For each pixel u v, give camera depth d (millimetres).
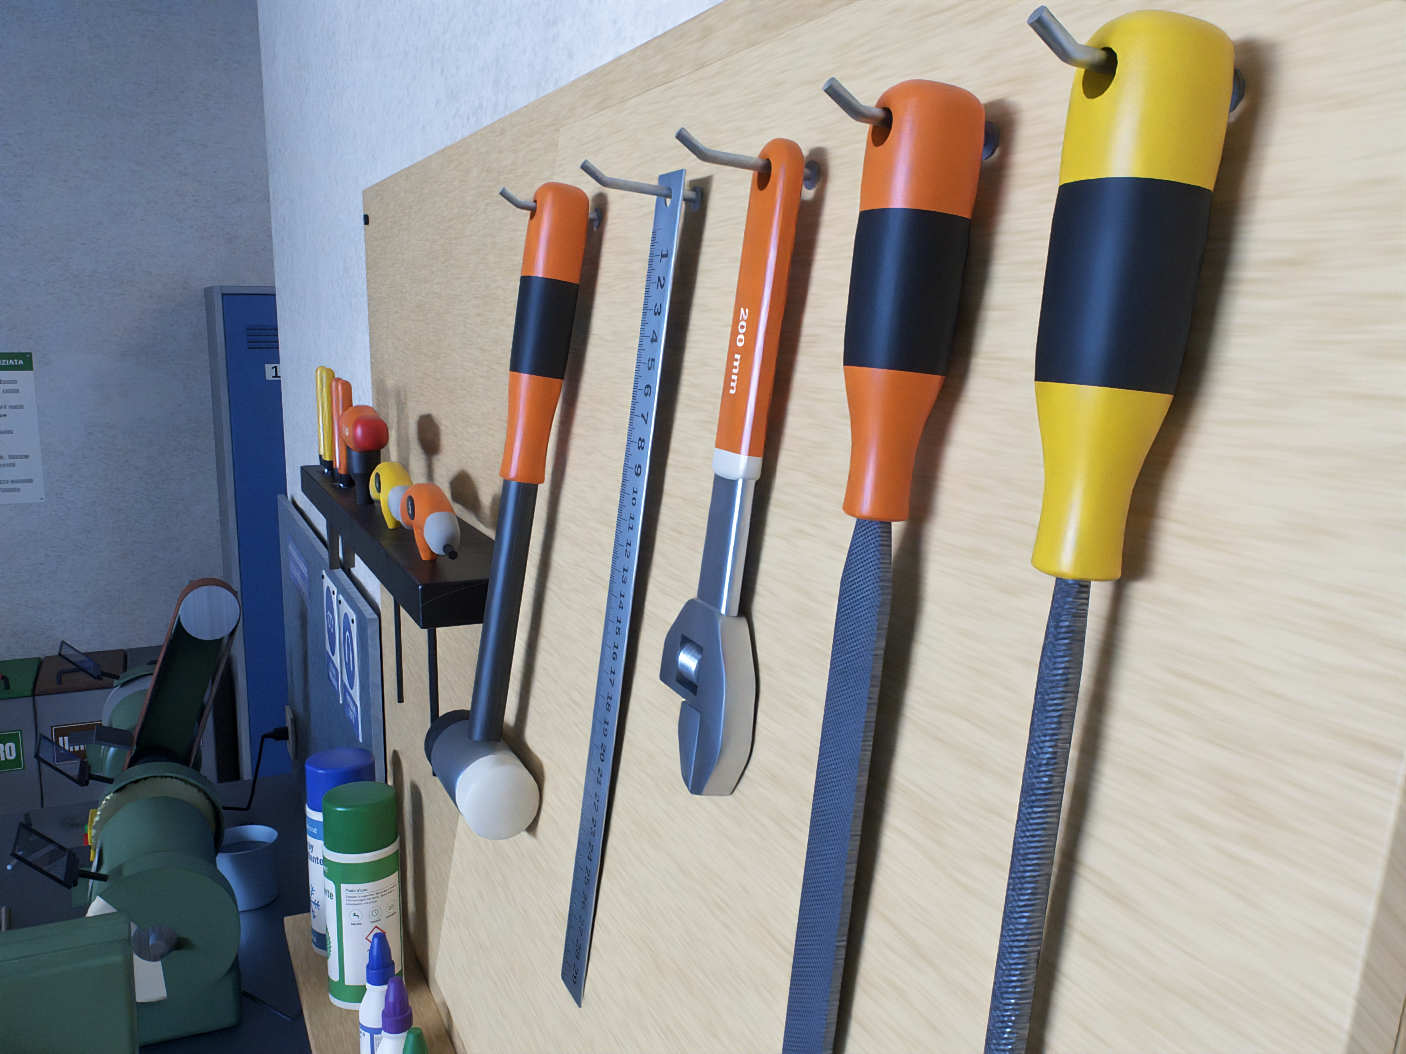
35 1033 1022
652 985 440
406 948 1247
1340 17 224
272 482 3408
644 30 597
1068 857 262
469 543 824
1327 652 213
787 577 383
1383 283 211
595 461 551
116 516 3728
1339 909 206
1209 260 245
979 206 314
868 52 372
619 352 538
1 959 1034
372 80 1257
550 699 572
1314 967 209
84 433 3661
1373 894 201
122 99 3567
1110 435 236
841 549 356
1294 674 218
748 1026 376
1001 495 294
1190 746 236
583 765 525
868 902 326
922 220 296
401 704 1221
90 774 1655
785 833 368
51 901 1870
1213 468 238
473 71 894
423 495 746
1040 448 284
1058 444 243
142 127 3596
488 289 810
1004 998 258
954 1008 291
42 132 3506
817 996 328
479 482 868
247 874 1823
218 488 3764
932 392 306
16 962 1030
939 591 312
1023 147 301
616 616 490
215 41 3633
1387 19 216
